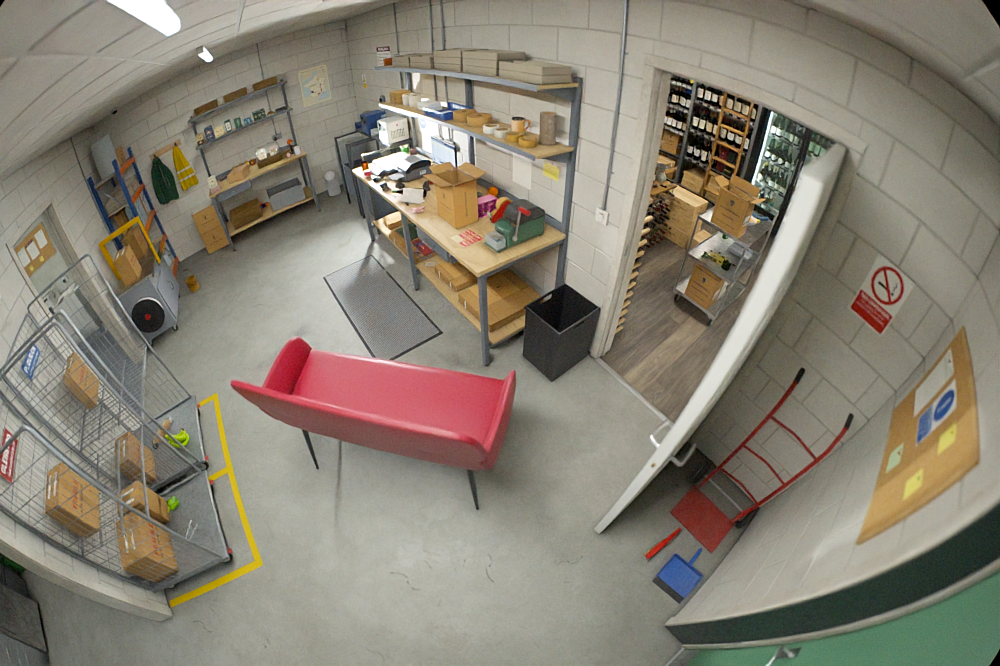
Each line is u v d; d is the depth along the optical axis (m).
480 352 2.965
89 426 1.430
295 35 3.396
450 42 2.398
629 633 1.548
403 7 2.572
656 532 1.954
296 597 1.672
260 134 4.038
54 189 1.449
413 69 2.382
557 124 2.073
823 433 1.396
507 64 1.715
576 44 1.612
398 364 2.170
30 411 0.911
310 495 2.147
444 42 2.441
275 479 2.204
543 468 2.300
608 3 1.300
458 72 2.038
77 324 2.996
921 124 0.482
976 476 0.234
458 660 1.496
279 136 4.216
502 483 2.239
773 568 1.057
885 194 0.766
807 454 1.518
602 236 2.259
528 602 1.728
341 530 2.002
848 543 0.667
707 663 1.074
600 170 2.002
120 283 2.626
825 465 1.351
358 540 1.967
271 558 1.822
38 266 2.324
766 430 1.744
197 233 4.221
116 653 0.940
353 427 1.485
